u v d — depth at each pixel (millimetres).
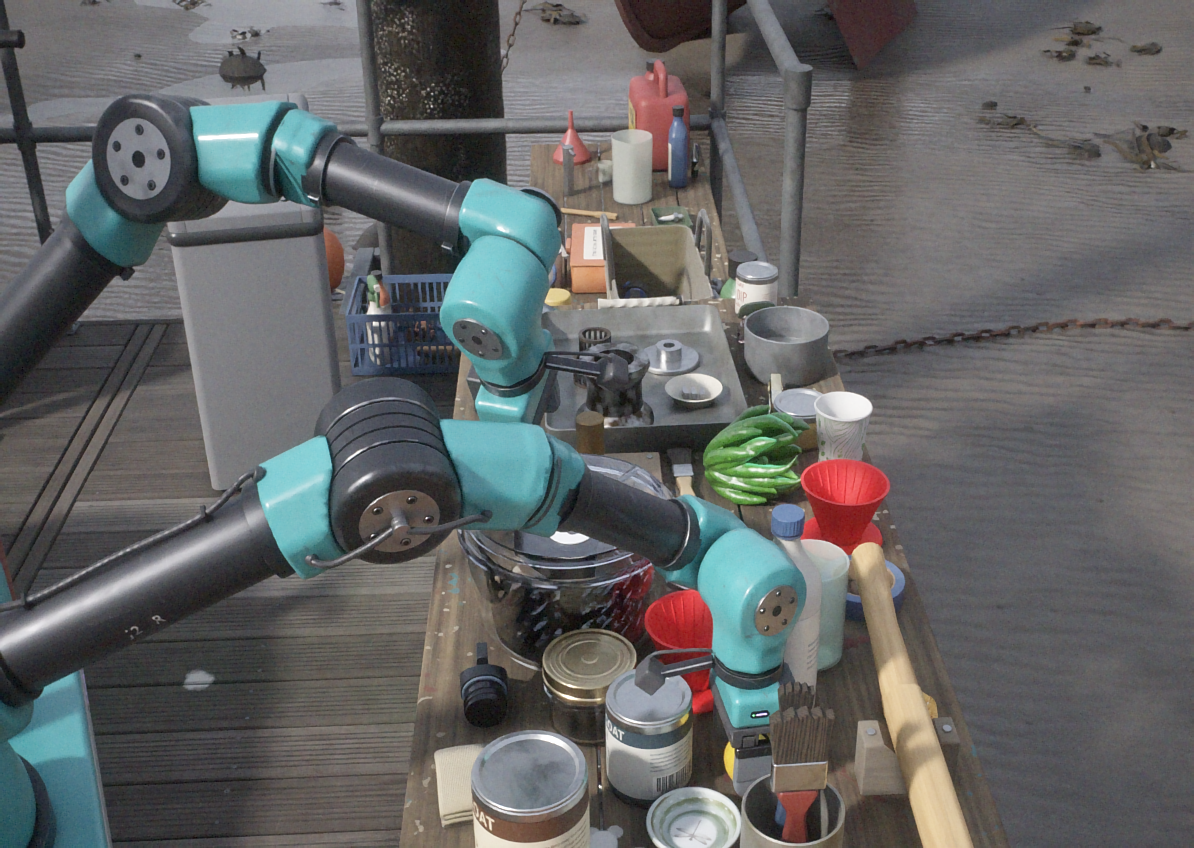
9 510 3566
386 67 4307
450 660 1668
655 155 3941
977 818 1452
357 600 3246
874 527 1884
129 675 3022
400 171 1336
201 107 1360
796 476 1952
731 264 2708
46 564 3368
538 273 1300
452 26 4227
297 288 3413
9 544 3439
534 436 1229
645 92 3908
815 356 2225
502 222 1305
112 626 1178
